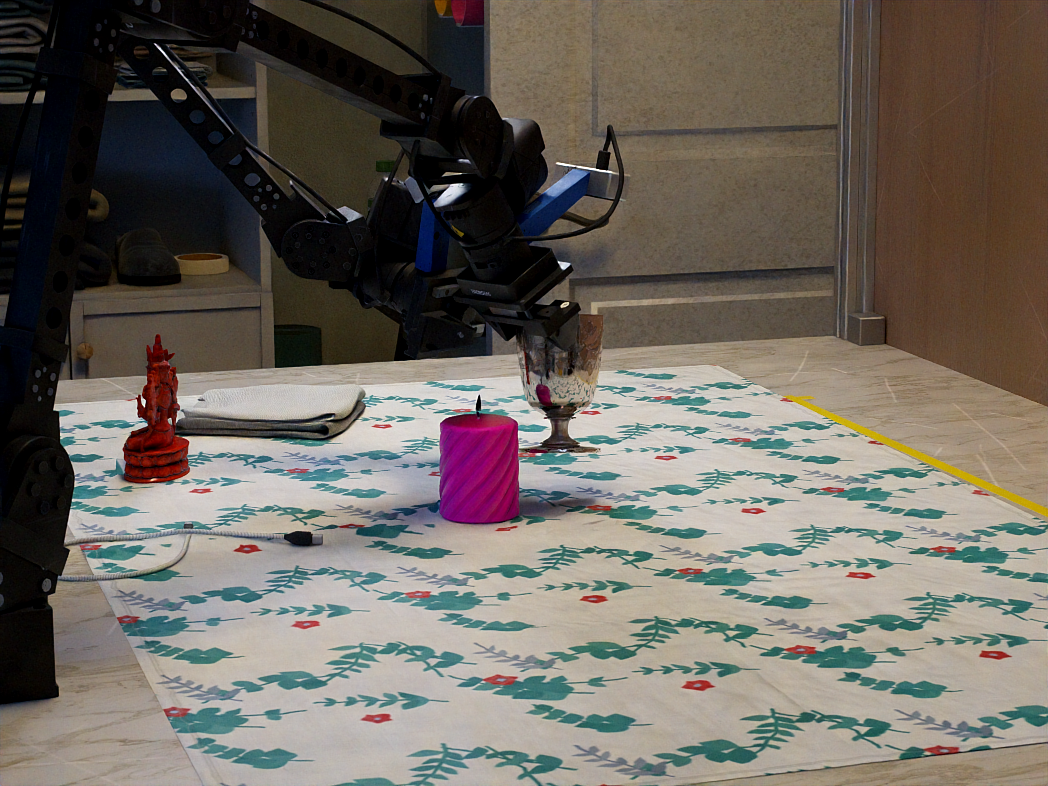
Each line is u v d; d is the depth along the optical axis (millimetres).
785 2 3724
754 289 3804
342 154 4618
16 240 4115
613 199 2339
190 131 2431
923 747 1694
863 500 2386
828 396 2887
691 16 3686
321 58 2110
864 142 3213
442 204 2280
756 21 3716
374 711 1773
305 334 4463
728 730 1730
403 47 2130
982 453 2589
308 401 2766
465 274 2356
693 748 1693
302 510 2355
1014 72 2851
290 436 2666
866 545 2221
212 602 2049
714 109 3723
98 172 4472
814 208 3796
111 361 4135
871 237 3231
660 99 3697
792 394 2899
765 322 3810
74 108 1825
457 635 1943
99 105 1846
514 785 1624
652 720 1751
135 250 4233
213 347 4179
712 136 3739
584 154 3688
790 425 2726
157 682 1840
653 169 3712
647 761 1668
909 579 2110
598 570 2142
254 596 2066
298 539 2220
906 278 3153
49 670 1803
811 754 1681
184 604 2043
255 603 2045
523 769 1654
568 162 3673
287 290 4637
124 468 2507
